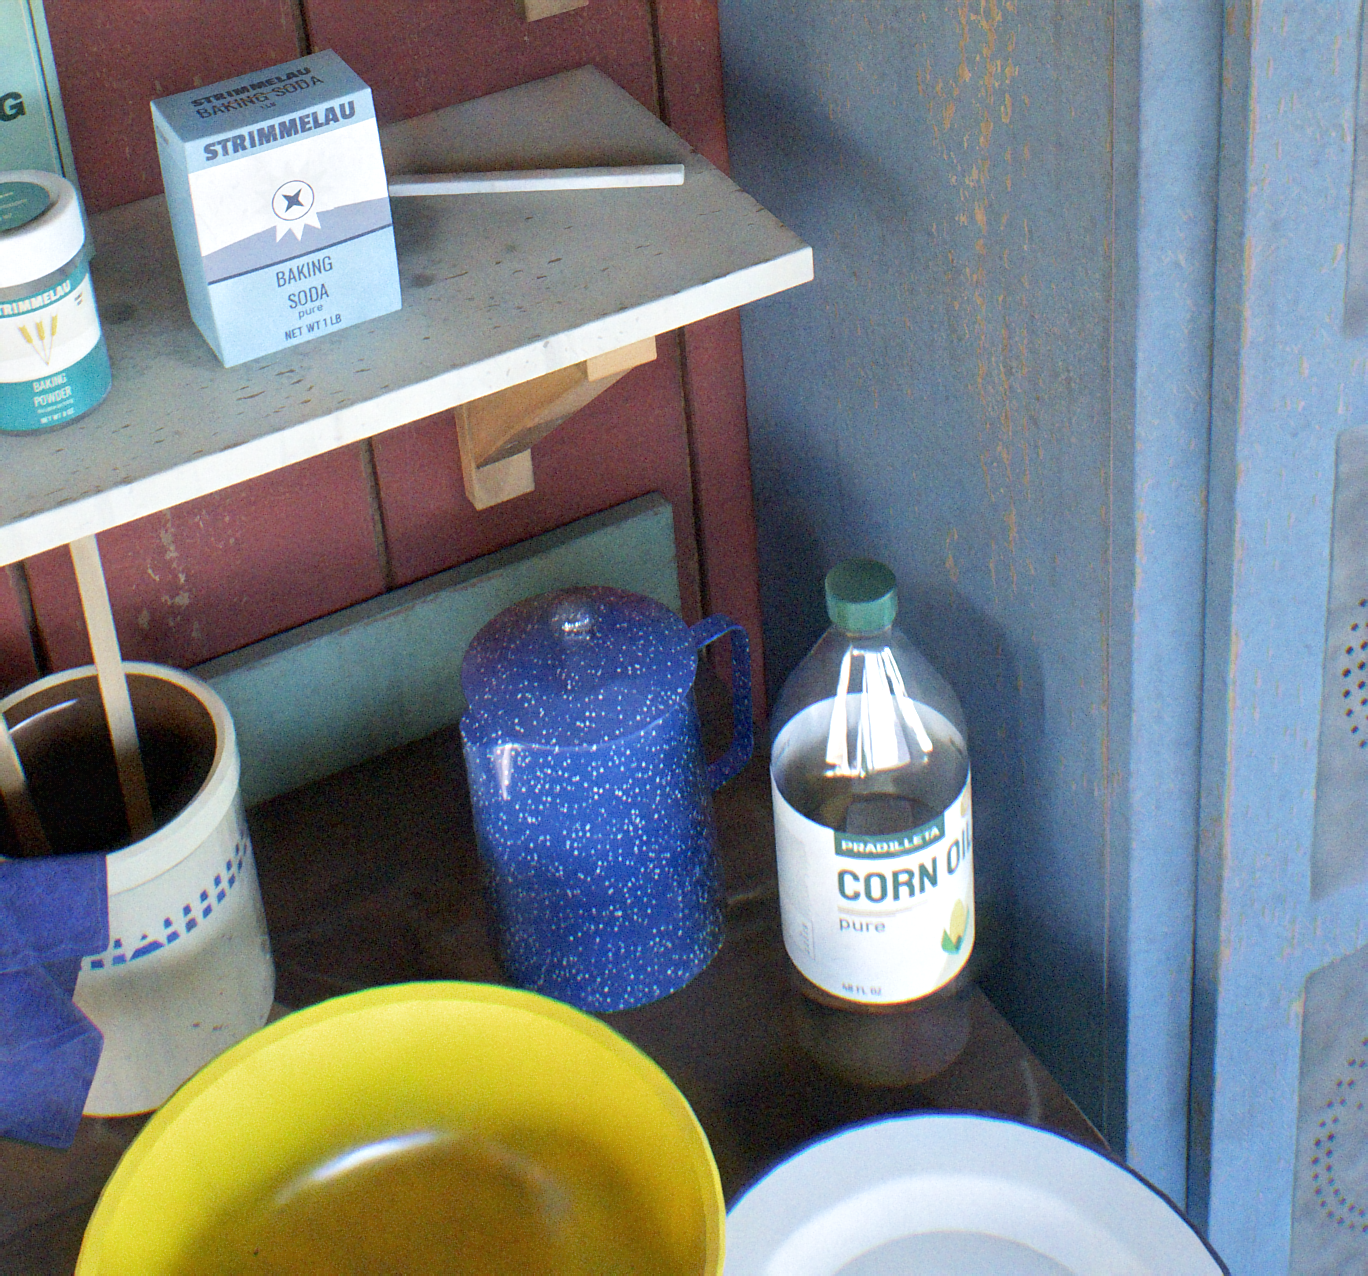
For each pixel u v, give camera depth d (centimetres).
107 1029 117.1
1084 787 120.4
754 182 137.2
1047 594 118.5
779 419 143.1
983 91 111.0
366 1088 110.8
